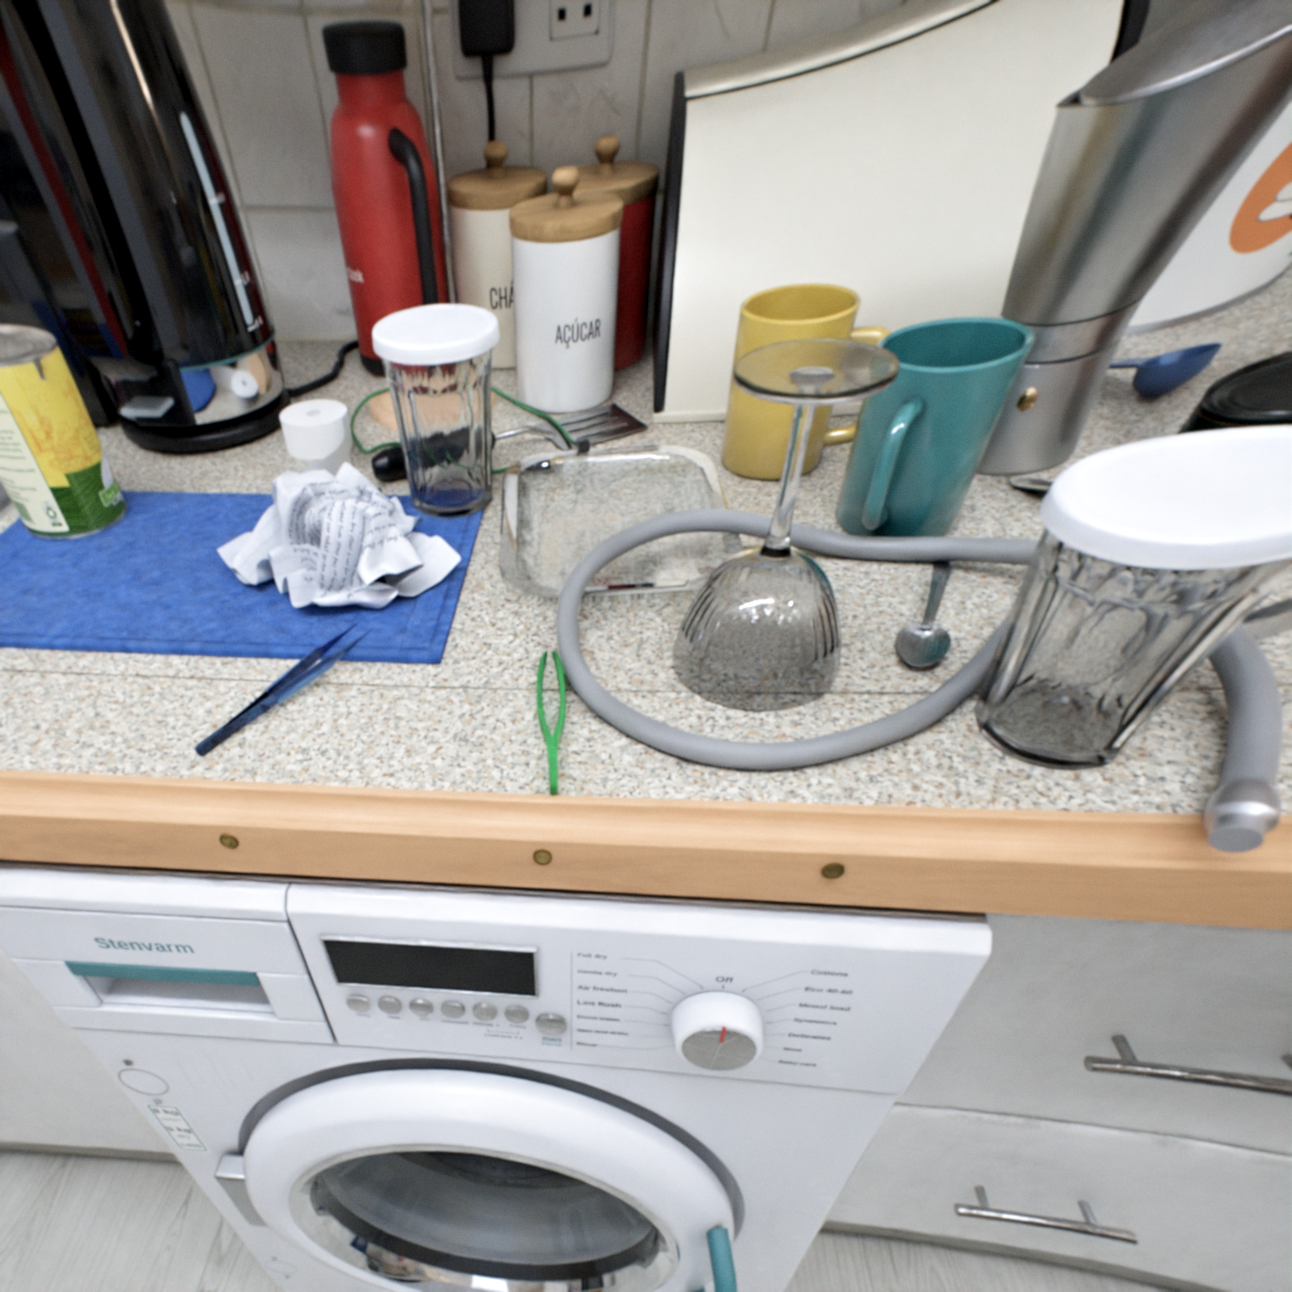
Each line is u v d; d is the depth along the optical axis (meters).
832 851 0.381
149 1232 1.183
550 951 0.449
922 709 0.409
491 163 0.753
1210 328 0.699
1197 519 0.318
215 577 0.563
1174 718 0.411
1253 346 0.665
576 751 0.425
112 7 0.583
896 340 0.520
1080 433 0.592
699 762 0.409
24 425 0.559
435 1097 0.553
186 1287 1.130
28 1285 1.150
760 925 0.419
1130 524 0.321
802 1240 0.698
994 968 0.621
